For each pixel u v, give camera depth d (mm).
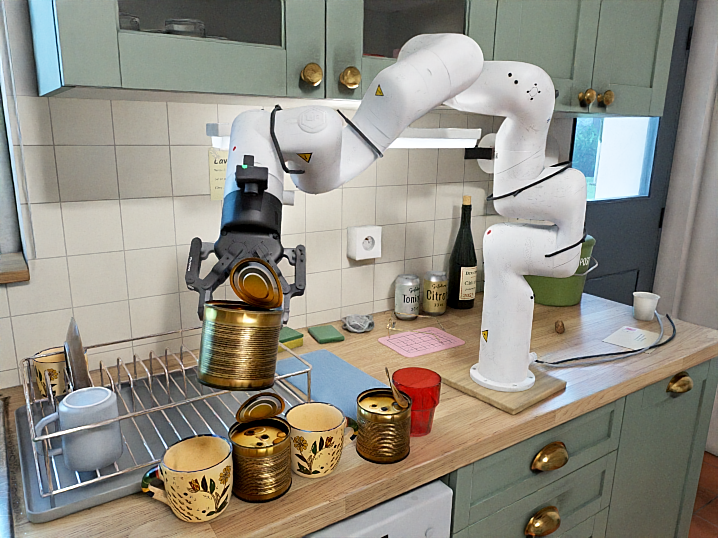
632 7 1326
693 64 2302
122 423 928
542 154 938
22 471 772
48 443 822
